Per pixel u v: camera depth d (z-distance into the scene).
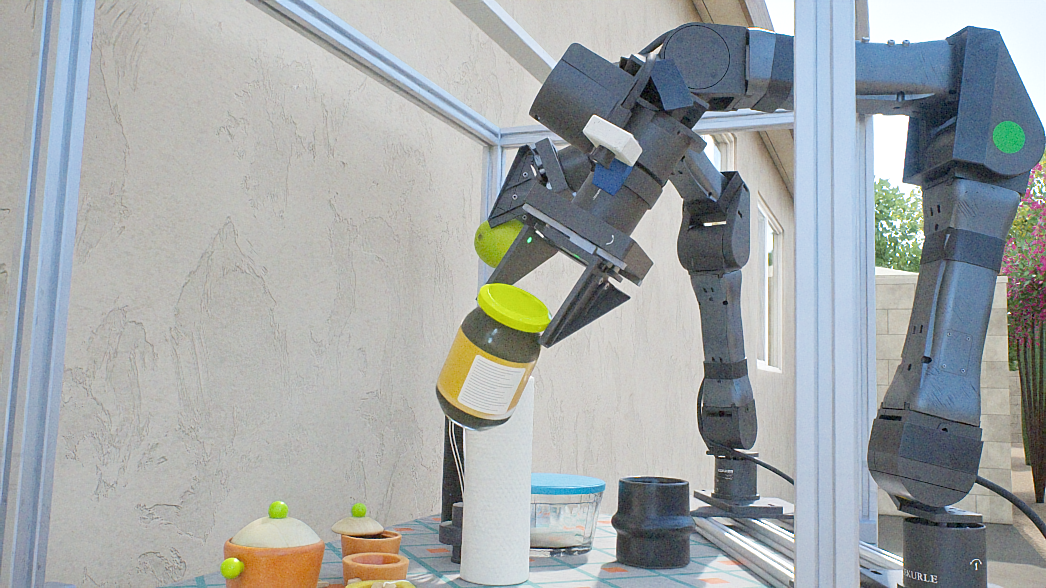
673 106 0.702
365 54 1.080
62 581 0.828
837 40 0.464
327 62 1.229
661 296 2.999
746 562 0.973
